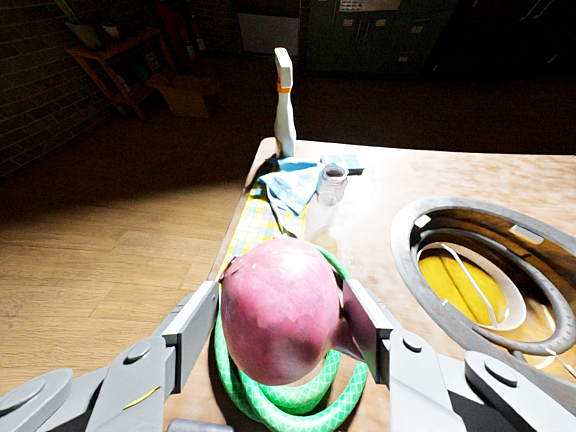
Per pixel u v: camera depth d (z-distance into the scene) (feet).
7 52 4.868
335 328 0.325
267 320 0.267
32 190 4.750
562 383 1.089
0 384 2.919
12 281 3.618
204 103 6.487
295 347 0.268
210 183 5.019
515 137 6.268
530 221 1.626
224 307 0.315
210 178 5.127
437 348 1.123
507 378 0.192
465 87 8.311
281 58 1.355
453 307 1.259
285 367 0.270
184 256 3.827
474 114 7.109
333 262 1.300
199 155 5.679
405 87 8.502
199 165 5.422
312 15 7.550
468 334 1.163
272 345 0.264
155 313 3.264
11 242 4.020
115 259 3.797
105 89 6.039
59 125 5.535
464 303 1.599
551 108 7.112
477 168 2.001
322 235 1.514
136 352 0.203
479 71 8.202
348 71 8.673
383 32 7.665
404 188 1.834
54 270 3.701
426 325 1.180
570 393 1.072
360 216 1.632
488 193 1.806
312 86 8.606
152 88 6.846
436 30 7.547
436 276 1.711
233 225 1.557
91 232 4.133
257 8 9.416
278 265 0.309
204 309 0.293
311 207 1.681
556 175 1.935
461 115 7.098
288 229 1.532
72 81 5.740
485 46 7.680
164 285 3.510
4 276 3.670
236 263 0.364
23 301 3.437
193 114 6.816
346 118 7.069
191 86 6.900
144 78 6.823
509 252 1.649
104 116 6.438
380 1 7.143
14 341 3.153
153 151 5.721
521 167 2.003
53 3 5.503
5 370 2.988
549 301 1.491
